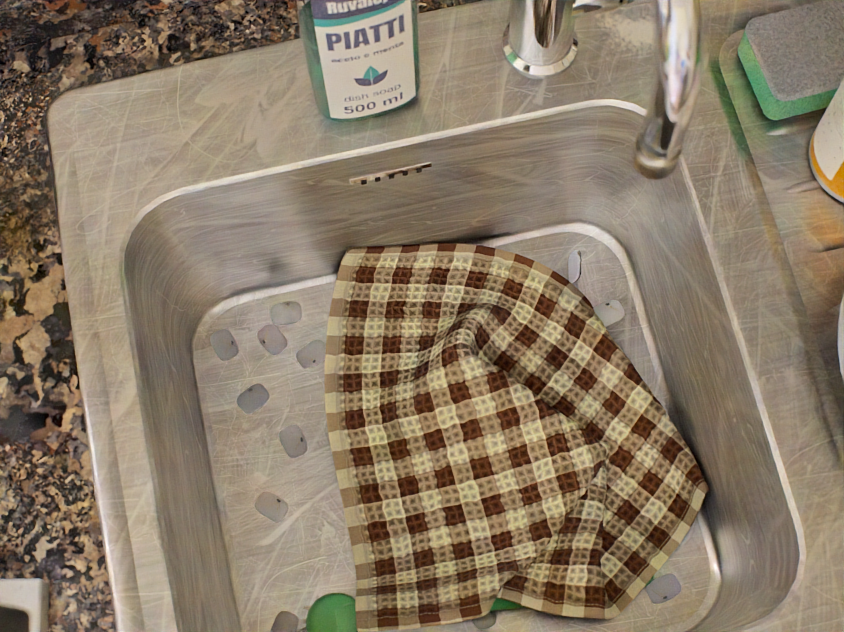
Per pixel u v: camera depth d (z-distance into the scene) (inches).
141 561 30.06
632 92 33.99
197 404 38.05
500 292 39.28
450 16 34.85
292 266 38.66
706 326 33.78
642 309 39.01
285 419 38.19
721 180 33.05
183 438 34.97
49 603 29.85
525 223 39.52
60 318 32.31
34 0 33.31
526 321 38.94
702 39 21.74
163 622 29.56
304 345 38.97
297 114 34.00
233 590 36.33
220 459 37.82
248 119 33.99
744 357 31.51
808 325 31.84
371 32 29.78
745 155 33.38
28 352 32.02
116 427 31.20
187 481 34.13
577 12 31.90
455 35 34.71
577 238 39.94
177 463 33.48
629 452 37.38
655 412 37.40
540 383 38.26
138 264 33.99
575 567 35.10
